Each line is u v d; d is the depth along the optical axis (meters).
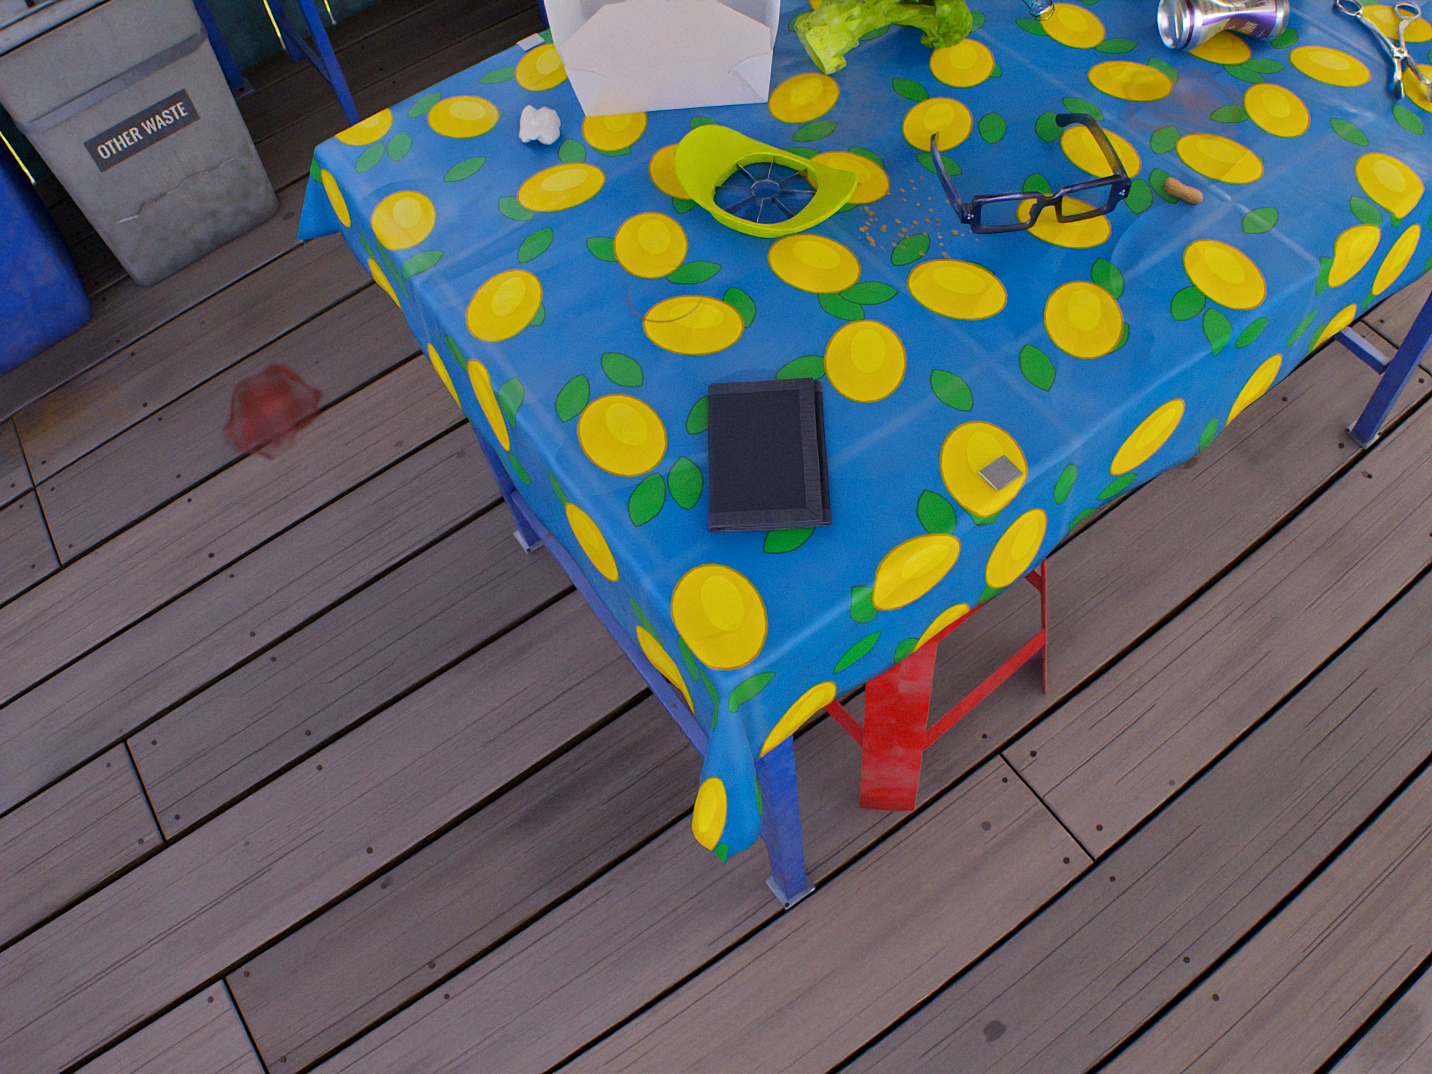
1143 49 1.032
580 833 1.438
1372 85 0.984
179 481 1.806
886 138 0.986
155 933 1.404
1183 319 0.847
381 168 1.031
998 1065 1.239
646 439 0.832
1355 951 1.256
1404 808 1.340
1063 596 1.553
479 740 1.519
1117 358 0.833
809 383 0.833
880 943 1.328
